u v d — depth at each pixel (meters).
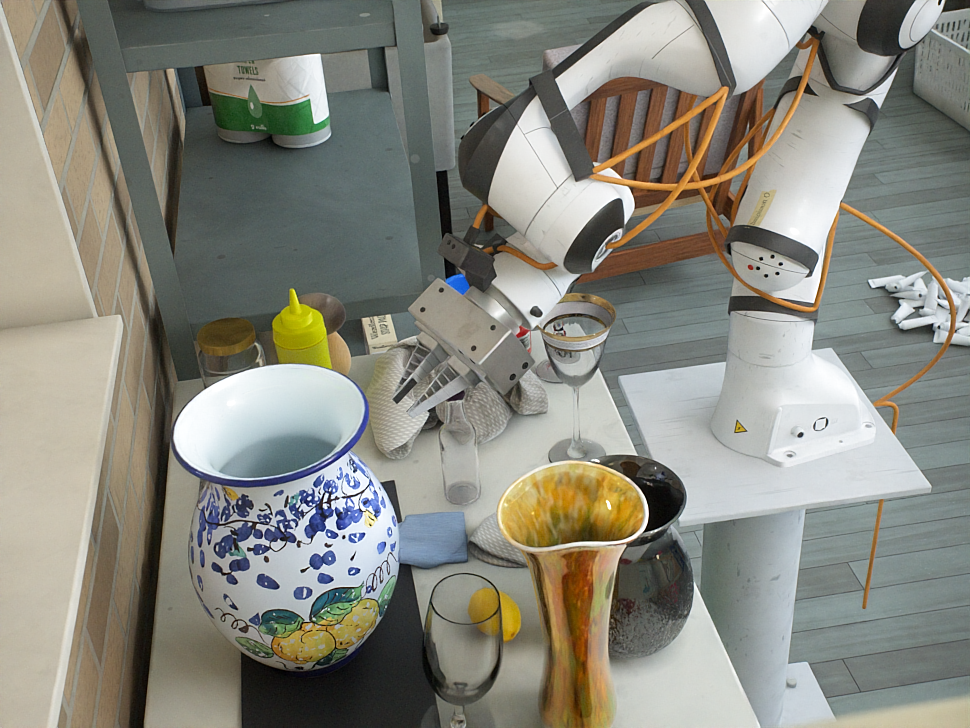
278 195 2.089
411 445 1.567
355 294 1.795
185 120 2.423
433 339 1.265
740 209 1.458
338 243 1.932
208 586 1.172
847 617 2.455
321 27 1.552
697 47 1.147
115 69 1.529
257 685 1.269
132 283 1.658
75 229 1.357
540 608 1.091
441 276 1.776
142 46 1.524
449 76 2.939
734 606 1.817
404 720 1.219
